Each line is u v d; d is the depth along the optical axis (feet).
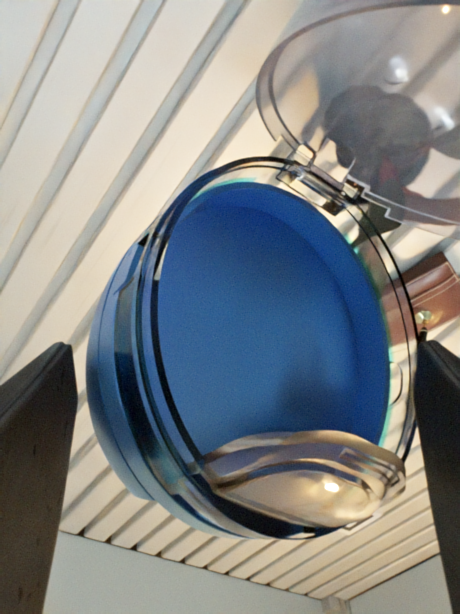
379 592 2.359
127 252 0.307
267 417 0.309
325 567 2.257
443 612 2.085
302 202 0.353
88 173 1.035
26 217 1.135
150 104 0.955
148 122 0.976
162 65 0.913
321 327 0.358
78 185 1.050
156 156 1.019
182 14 0.864
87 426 1.543
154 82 0.931
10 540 0.230
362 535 2.063
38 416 0.256
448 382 0.256
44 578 0.265
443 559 0.268
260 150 1.022
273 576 2.264
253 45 0.900
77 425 1.538
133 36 0.917
